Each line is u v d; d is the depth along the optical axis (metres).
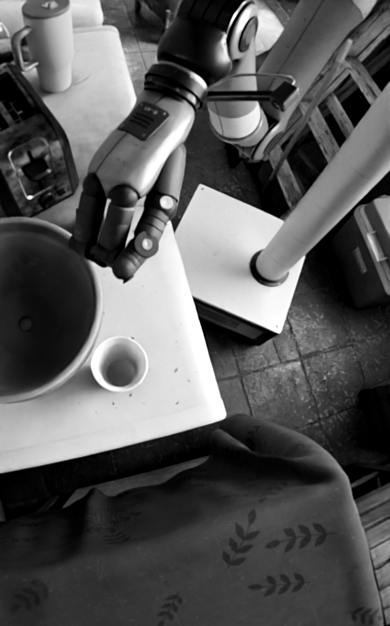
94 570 0.481
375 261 1.522
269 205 1.866
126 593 0.479
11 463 0.548
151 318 0.663
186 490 0.802
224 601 0.501
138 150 0.306
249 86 0.426
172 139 0.318
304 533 0.554
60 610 0.453
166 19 1.980
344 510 0.568
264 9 2.474
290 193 1.690
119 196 0.301
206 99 0.344
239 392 1.562
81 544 0.552
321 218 0.955
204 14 0.297
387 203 1.477
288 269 1.289
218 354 1.595
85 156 0.739
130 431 0.599
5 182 0.539
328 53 0.519
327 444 1.560
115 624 0.463
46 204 0.636
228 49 0.319
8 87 0.595
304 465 0.667
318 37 0.491
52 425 0.580
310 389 1.621
